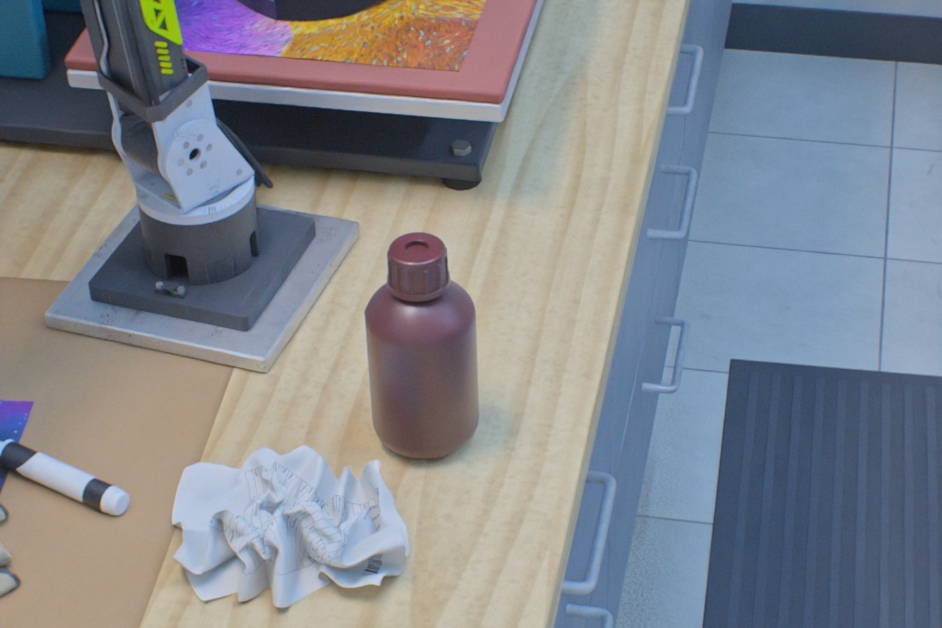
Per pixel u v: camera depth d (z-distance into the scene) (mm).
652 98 1899
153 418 1552
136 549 1440
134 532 1454
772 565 2524
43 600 1402
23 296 1679
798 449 2693
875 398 2771
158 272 1643
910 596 2474
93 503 1464
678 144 2546
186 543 1406
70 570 1425
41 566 1429
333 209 1768
